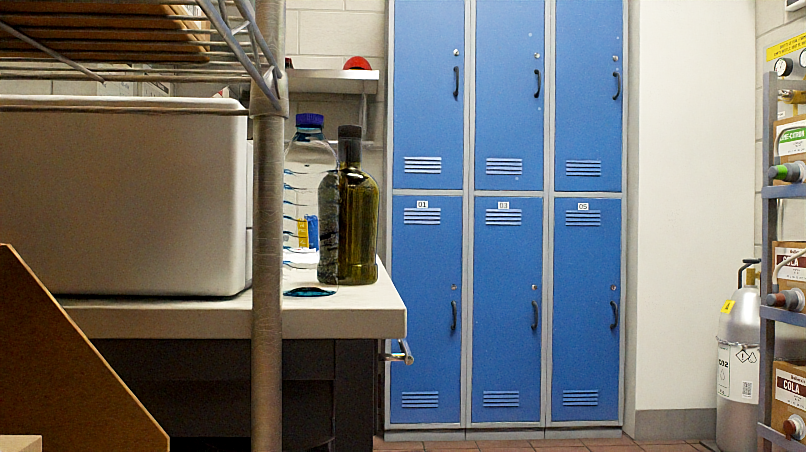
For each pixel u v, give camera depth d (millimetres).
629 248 2343
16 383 425
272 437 489
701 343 2287
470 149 2249
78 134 577
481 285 2255
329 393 596
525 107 2262
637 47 2286
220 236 587
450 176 2245
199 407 588
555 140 2271
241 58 328
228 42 300
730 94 2289
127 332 542
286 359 560
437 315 2245
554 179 2274
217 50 1633
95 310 540
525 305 2266
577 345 2280
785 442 1592
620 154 2287
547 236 2270
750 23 2293
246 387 591
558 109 2271
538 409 2272
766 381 1714
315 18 2629
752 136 2296
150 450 431
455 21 2243
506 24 2256
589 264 2282
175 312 545
